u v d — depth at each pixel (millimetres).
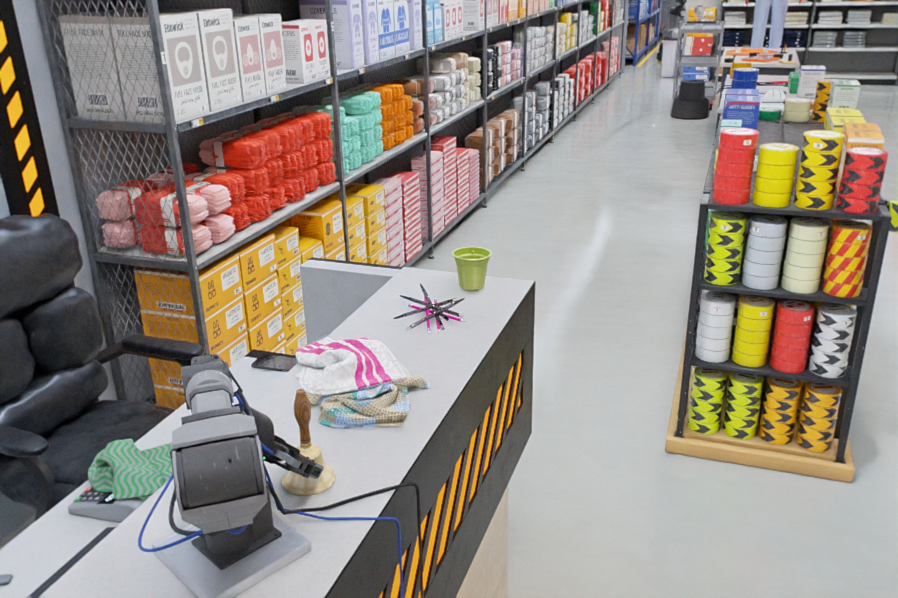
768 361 3078
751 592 2527
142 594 1058
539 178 7136
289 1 4209
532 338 2074
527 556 2688
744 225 2890
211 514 792
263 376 2253
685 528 2805
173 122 2721
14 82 2633
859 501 2930
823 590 2532
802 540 2743
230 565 1079
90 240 3016
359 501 1225
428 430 1403
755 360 3028
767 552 2691
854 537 2754
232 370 2289
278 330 3540
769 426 3110
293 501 1229
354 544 1137
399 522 1277
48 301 2476
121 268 3249
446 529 1554
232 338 3217
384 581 1243
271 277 3441
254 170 3278
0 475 2348
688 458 3187
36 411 2420
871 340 4106
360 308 1892
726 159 2791
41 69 2782
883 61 11539
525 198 6569
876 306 4487
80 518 1701
